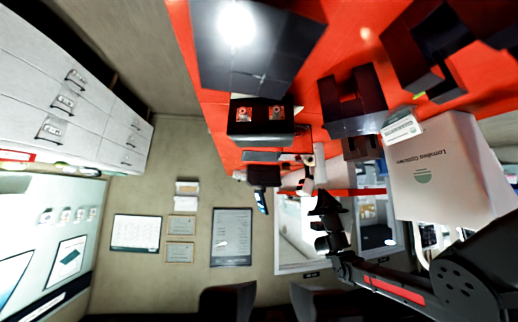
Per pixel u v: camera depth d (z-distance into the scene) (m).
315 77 0.206
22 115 0.568
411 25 0.104
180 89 1.507
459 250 0.181
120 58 1.072
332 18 0.126
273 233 1.814
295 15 0.068
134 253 1.483
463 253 0.177
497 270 0.153
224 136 0.438
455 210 0.237
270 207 1.898
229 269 1.615
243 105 0.246
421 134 0.314
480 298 0.154
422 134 0.312
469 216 0.216
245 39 0.082
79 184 1.218
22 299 0.846
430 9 0.090
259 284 1.619
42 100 0.631
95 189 1.404
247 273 1.634
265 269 1.678
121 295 1.335
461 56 0.144
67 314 1.086
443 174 0.263
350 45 0.152
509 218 0.150
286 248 3.519
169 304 1.400
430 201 0.285
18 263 0.812
